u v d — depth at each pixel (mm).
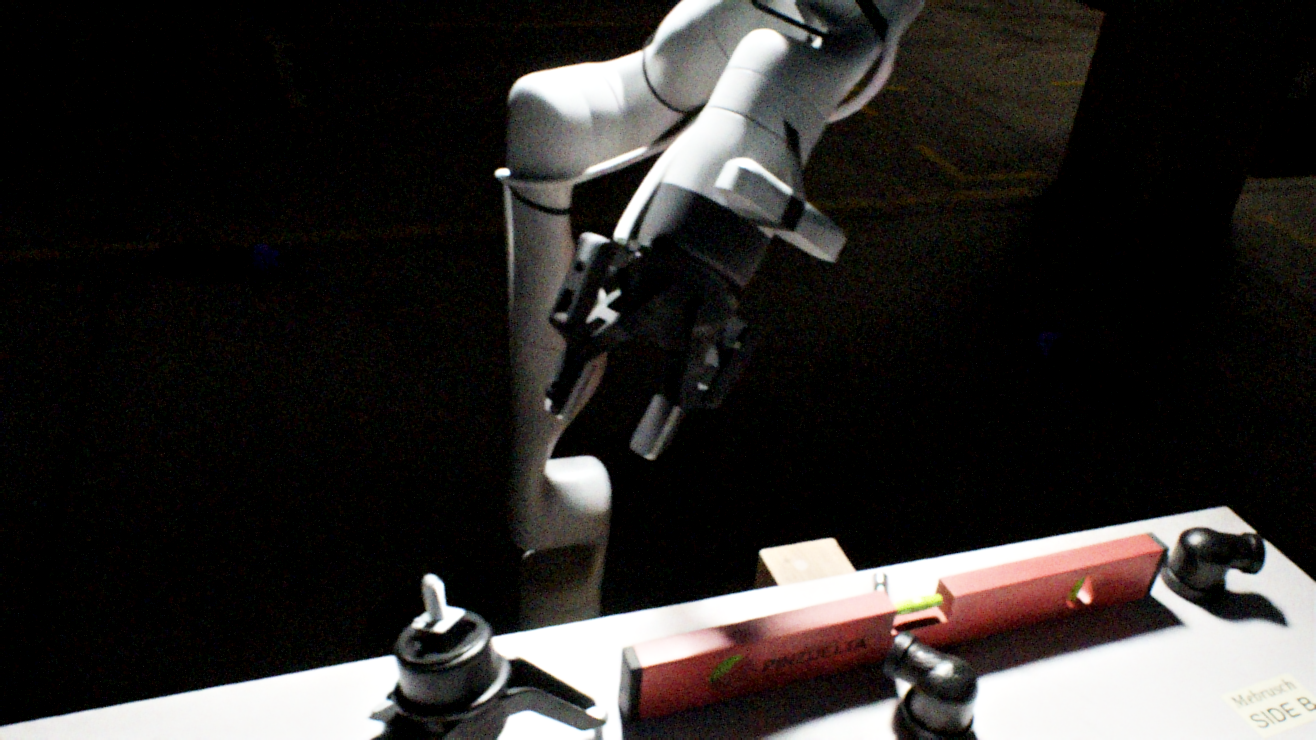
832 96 639
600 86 874
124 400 2258
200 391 2307
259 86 4011
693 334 653
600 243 610
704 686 727
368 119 3808
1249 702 778
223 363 2406
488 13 5176
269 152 3479
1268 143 4274
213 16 4778
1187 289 3112
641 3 5578
